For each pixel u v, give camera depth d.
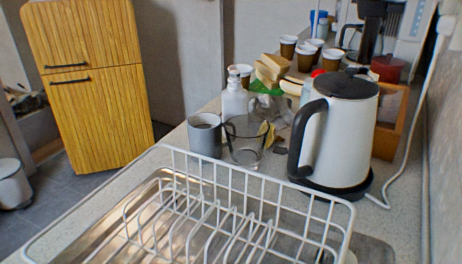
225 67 2.348
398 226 0.560
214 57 2.111
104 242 0.543
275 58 1.095
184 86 2.370
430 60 1.120
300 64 1.192
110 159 2.092
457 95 0.584
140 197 0.630
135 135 2.062
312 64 1.196
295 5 1.900
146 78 2.540
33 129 2.309
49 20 1.584
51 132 2.449
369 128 0.562
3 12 2.704
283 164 0.721
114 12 1.663
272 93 1.043
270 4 1.968
